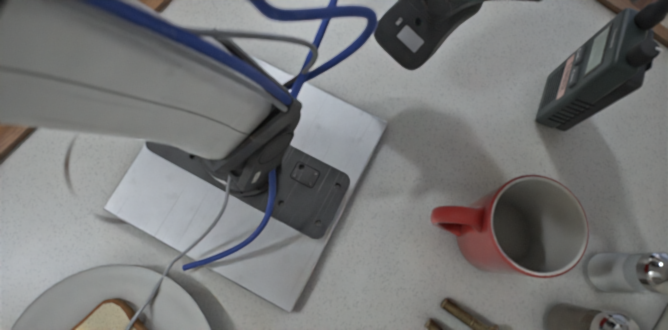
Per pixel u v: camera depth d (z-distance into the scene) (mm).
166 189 405
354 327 388
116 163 423
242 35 170
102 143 428
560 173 427
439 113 441
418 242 408
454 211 333
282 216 390
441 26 349
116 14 120
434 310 393
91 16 112
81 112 156
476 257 367
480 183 423
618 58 318
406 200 418
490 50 460
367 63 454
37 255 400
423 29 355
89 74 144
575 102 376
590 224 415
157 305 381
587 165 430
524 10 473
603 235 412
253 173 305
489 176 425
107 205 400
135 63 156
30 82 129
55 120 149
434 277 400
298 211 391
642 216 417
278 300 381
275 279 386
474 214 329
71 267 397
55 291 375
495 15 471
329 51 457
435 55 458
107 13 123
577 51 386
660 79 455
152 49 160
